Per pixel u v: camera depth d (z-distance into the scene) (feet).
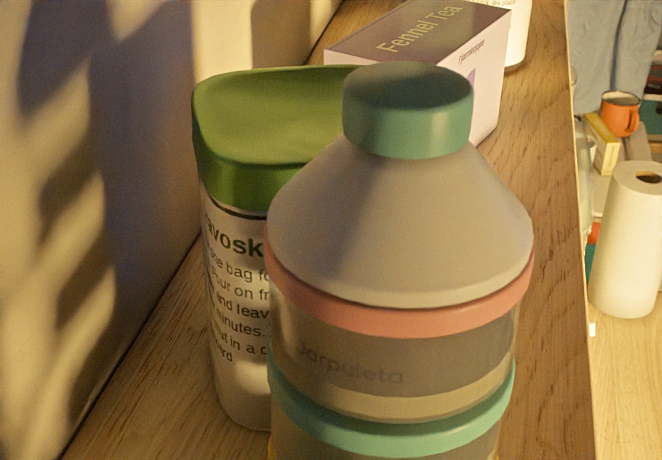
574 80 6.273
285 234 0.754
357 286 0.707
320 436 0.802
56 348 1.060
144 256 1.310
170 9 1.293
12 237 0.927
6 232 0.914
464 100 0.710
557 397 1.217
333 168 0.745
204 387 1.213
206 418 1.163
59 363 1.073
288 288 0.751
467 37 1.660
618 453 3.974
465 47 1.636
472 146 0.765
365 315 0.713
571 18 8.102
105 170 1.137
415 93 0.711
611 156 6.134
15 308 0.952
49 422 1.065
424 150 0.708
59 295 1.051
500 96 1.903
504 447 1.135
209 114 1.046
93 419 1.155
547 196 1.691
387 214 0.711
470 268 0.715
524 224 0.775
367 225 0.713
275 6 1.892
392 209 0.712
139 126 1.231
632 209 4.486
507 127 1.946
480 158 0.766
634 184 4.489
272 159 0.954
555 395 1.220
